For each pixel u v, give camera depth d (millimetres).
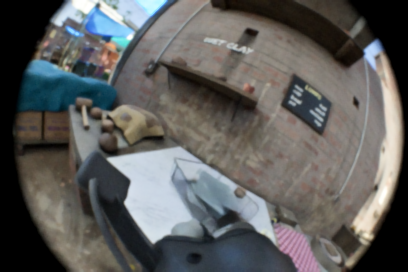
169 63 728
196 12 890
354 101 497
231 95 740
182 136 910
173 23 987
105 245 346
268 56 725
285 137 706
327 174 584
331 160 577
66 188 420
